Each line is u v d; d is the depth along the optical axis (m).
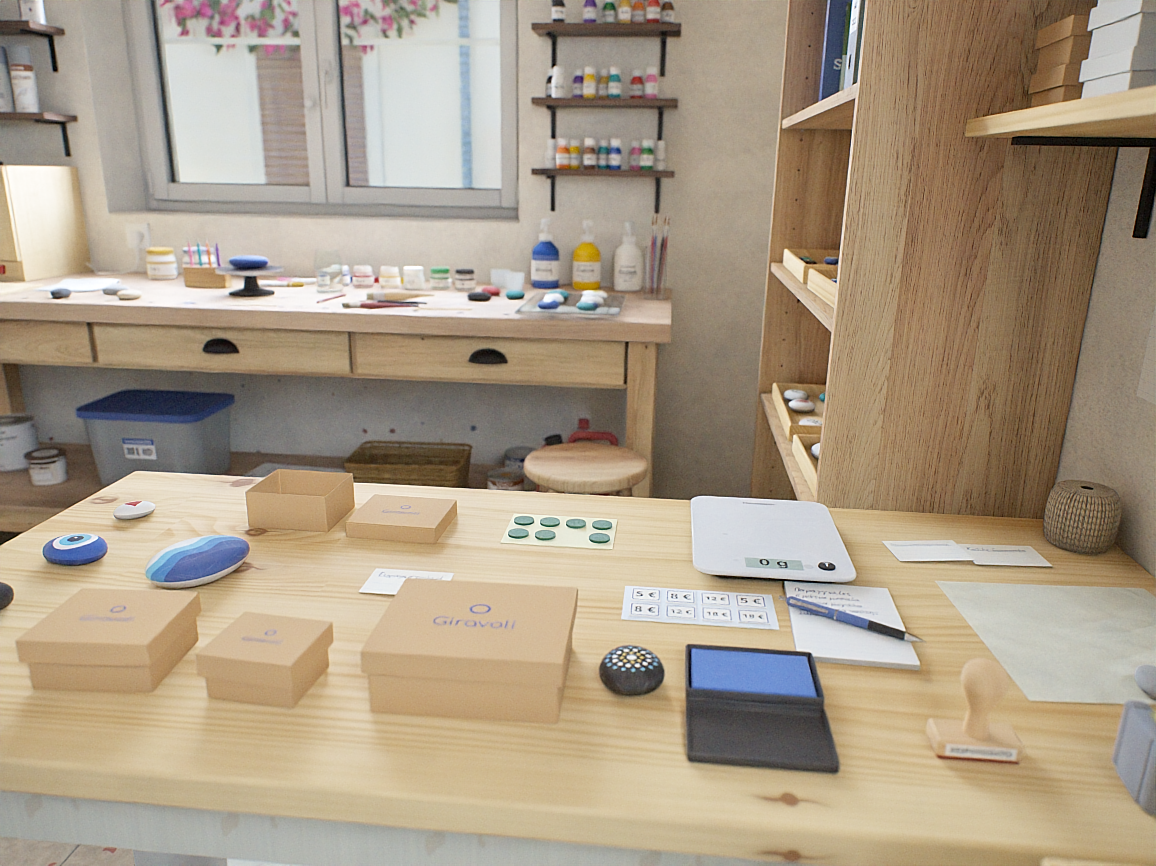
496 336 2.188
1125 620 0.852
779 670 0.731
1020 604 0.880
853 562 0.971
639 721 0.683
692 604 0.867
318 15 2.867
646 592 0.887
